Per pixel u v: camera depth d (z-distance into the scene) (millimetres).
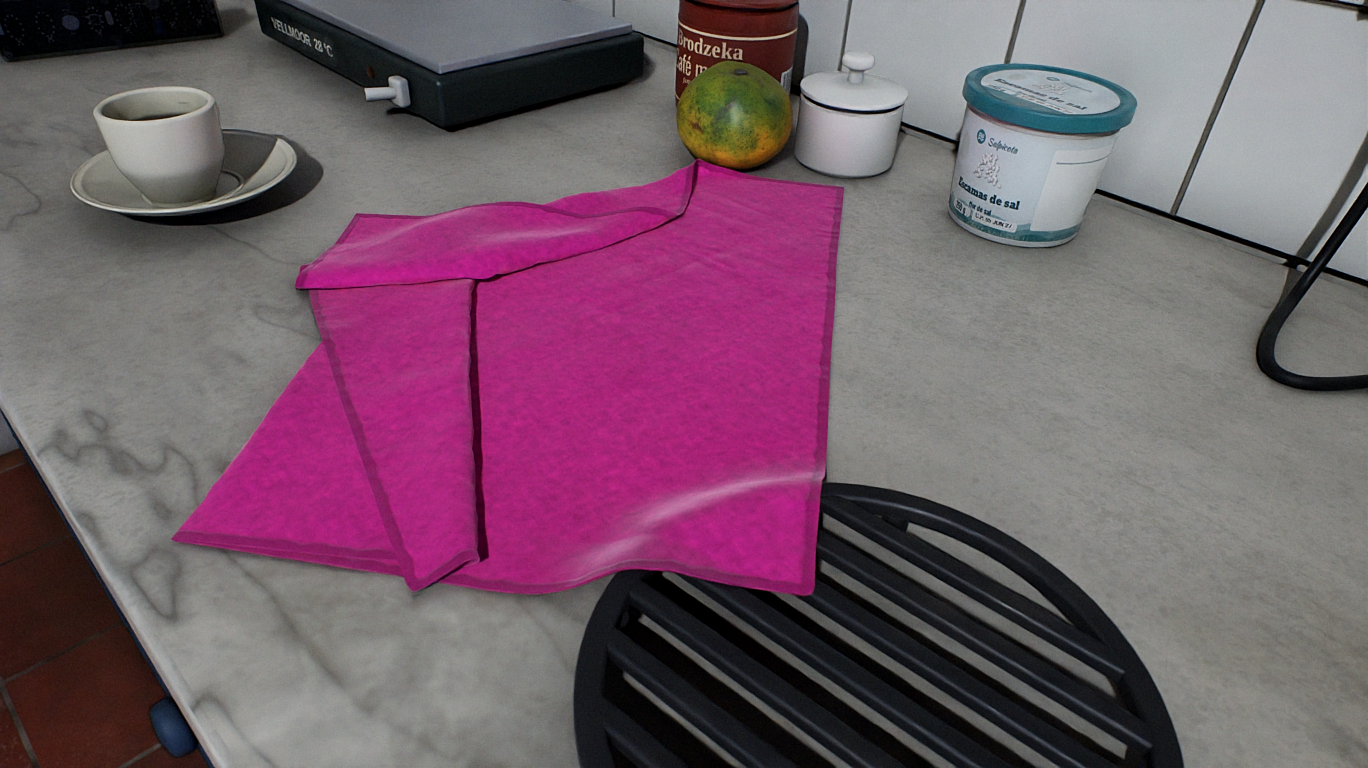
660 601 291
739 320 462
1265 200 542
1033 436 397
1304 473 385
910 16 661
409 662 289
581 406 397
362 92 713
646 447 376
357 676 284
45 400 387
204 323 440
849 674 272
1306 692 295
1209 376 442
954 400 416
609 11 889
